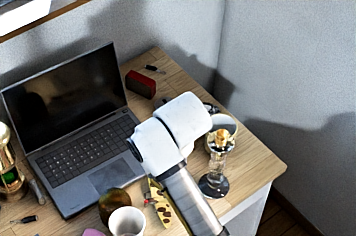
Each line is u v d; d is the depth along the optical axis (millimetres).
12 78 1442
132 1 1540
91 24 1497
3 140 1221
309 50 1612
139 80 1557
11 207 1378
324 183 1884
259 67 1853
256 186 1427
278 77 1796
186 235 1342
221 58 2014
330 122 1698
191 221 934
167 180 928
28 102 1375
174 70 1663
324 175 1861
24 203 1386
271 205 2189
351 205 1822
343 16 1442
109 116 1532
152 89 1561
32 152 1453
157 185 933
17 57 1405
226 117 1459
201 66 1998
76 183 1407
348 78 1540
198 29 1833
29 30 1372
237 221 1819
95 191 1394
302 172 1958
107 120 1529
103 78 1464
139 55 1698
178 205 935
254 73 1893
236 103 2085
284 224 2140
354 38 1449
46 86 1381
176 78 1644
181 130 923
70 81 1412
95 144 1479
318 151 1821
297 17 1583
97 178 1417
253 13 1735
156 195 1381
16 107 1363
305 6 1535
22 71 1448
